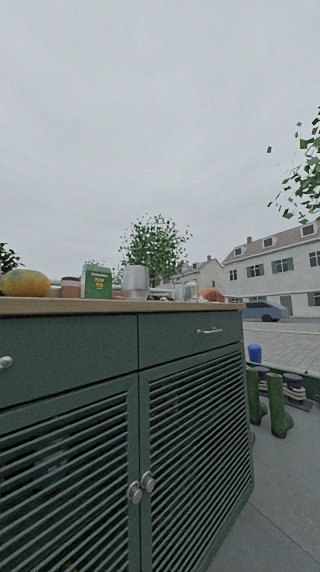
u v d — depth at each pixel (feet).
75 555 1.700
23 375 0.886
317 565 1.632
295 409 4.157
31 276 1.009
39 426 0.907
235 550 1.747
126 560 1.152
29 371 0.904
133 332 1.336
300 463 2.708
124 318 1.297
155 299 2.031
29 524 1.114
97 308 1.121
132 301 1.301
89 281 2.255
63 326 1.027
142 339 1.383
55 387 0.971
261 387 4.921
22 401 0.874
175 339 1.625
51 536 1.051
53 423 0.954
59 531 1.074
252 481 2.304
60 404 0.979
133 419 1.264
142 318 1.403
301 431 3.410
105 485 1.353
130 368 1.288
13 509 0.815
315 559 1.670
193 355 1.831
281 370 5.085
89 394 1.084
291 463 2.712
